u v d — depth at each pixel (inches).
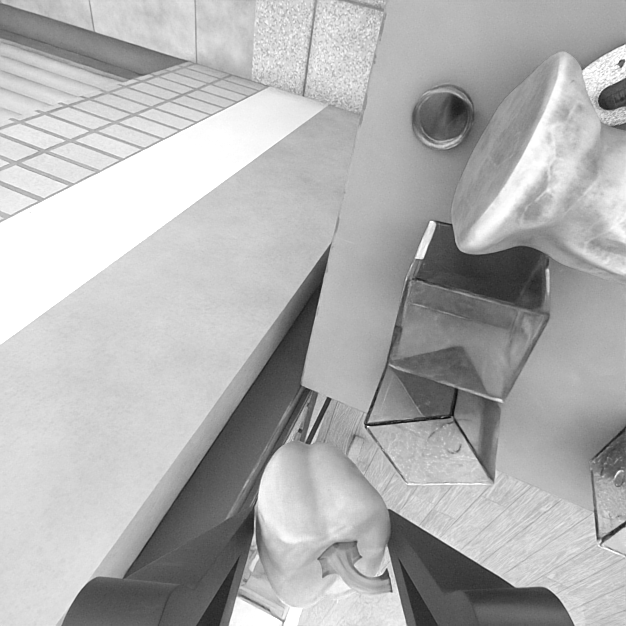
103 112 30.75
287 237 23.31
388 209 12.46
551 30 8.80
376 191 12.27
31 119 28.25
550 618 3.44
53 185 23.27
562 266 11.58
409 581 5.30
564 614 3.47
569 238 8.40
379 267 13.76
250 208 24.79
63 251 19.65
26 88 38.16
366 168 11.98
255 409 18.08
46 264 18.88
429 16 9.41
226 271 20.48
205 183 25.98
